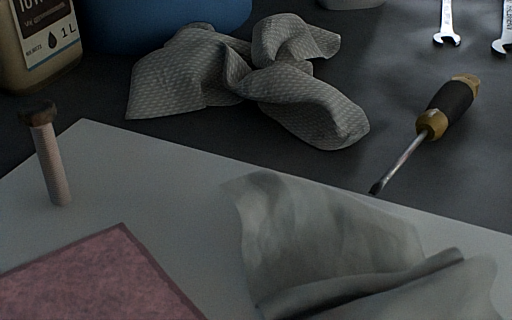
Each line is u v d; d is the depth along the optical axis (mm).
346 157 561
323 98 577
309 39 674
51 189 504
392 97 640
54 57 678
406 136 584
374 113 617
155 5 699
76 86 681
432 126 558
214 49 624
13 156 580
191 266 457
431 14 796
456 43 721
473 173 537
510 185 523
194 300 431
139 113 619
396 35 752
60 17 671
